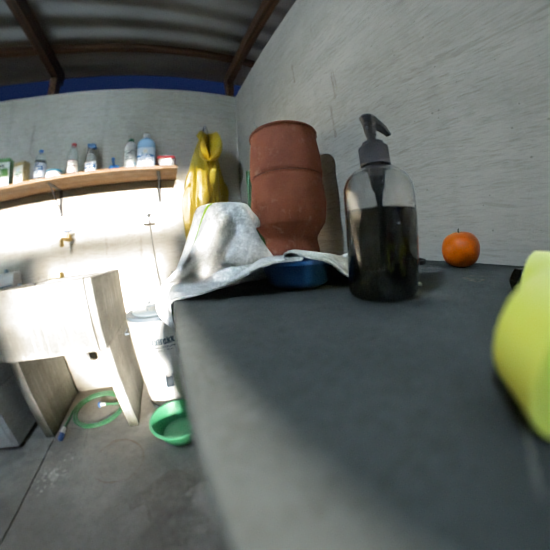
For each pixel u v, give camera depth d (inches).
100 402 39.32
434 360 3.03
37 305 24.10
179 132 50.93
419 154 16.67
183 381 3.32
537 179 8.20
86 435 29.41
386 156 6.39
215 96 53.73
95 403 40.08
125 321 48.07
